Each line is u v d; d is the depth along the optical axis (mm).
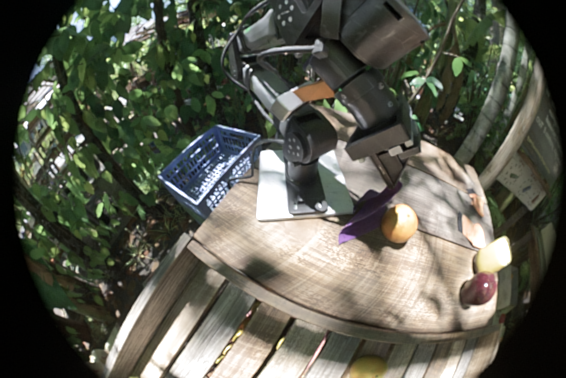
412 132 124
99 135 503
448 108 895
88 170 458
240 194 342
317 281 226
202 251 211
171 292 190
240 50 272
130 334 85
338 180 350
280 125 271
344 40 100
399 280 209
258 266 243
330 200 316
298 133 232
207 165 941
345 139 471
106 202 721
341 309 191
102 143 606
